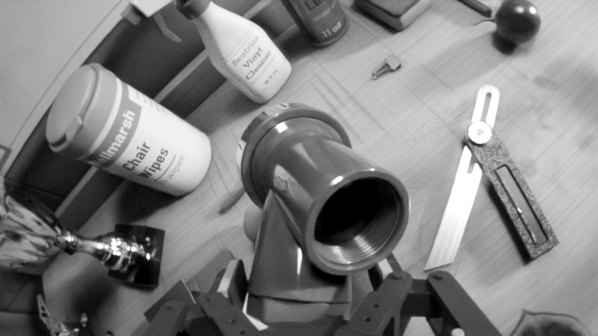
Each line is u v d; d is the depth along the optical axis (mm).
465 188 281
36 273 543
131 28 366
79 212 501
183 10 289
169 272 404
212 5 307
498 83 307
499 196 259
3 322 582
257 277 171
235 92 462
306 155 170
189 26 410
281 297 157
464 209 275
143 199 473
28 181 426
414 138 328
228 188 408
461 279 264
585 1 284
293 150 184
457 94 323
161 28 285
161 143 356
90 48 340
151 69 427
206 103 482
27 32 278
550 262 233
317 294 159
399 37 378
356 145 354
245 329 110
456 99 322
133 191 491
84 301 465
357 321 108
